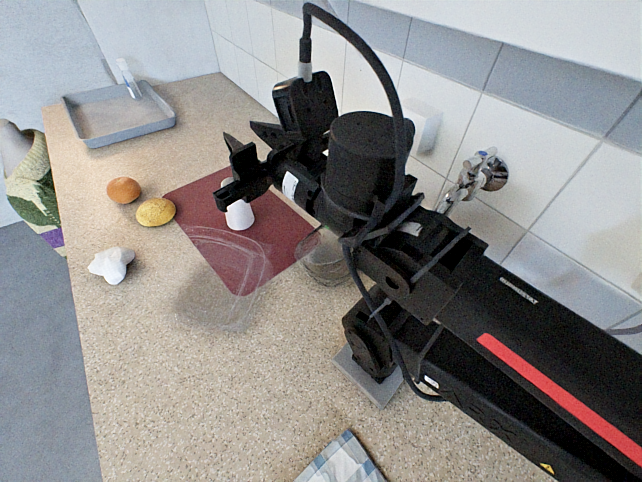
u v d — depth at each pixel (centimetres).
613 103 29.9
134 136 83.8
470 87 40.8
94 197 66.5
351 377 40.8
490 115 40.2
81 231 59.5
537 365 18.4
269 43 79.6
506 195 43.2
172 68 111.6
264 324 47.3
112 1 91.6
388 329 28.4
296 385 41.3
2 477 100.3
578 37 14.7
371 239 23.5
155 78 110.3
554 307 19.9
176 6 101.3
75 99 95.3
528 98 35.7
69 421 113.2
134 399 39.5
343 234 24.3
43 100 155.8
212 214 63.6
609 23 13.7
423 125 45.1
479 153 37.3
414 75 47.3
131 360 42.9
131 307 48.6
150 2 96.8
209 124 90.7
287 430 37.7
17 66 143.0
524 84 35.4
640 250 33.2
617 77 28.9
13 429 110.8
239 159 28.0
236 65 104.3
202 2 104.9
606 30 13.8
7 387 120.4
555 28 15.2
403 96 50.8
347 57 57.8
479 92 40.1
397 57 48.4
